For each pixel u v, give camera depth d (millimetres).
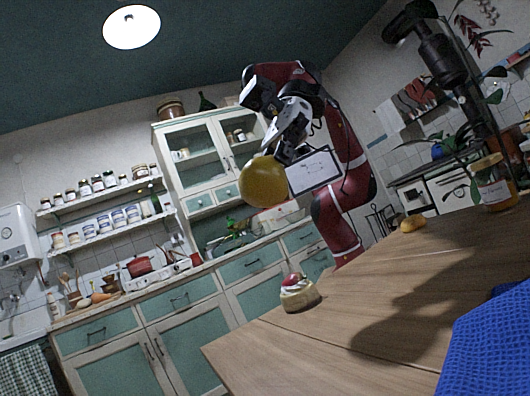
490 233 400
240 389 304
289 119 474
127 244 1967
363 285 492
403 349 247
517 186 720
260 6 1835
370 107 2953
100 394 1182
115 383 1231
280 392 267
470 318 206
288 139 458
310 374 281
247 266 1764
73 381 1147
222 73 2518
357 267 625
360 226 2839
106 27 1159
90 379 1189
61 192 1882
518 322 165
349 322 370
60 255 1701
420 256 485
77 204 1795
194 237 2174
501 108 1781
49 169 1888
